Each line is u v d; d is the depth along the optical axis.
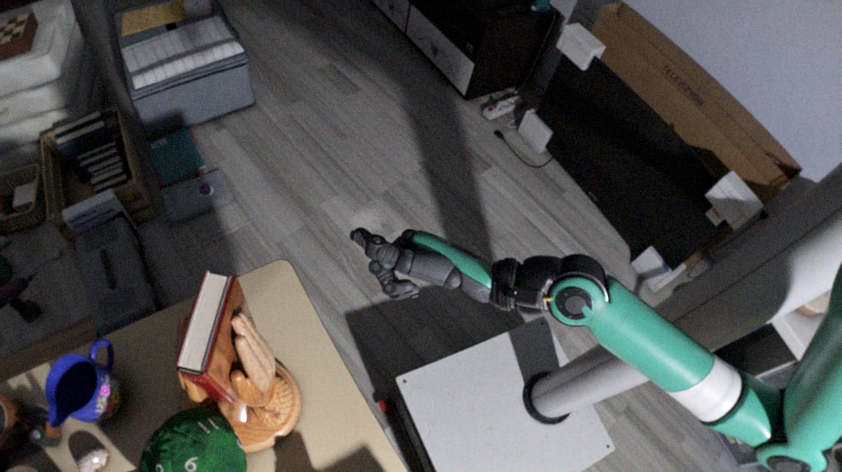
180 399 0.681
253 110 2.018
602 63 1.608
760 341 1.550
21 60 1.279
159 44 1.757
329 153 1.940
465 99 2.188
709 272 0.593
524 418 1.165
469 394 1.183
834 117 1.166
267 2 2.518
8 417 0.555
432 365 1.213
